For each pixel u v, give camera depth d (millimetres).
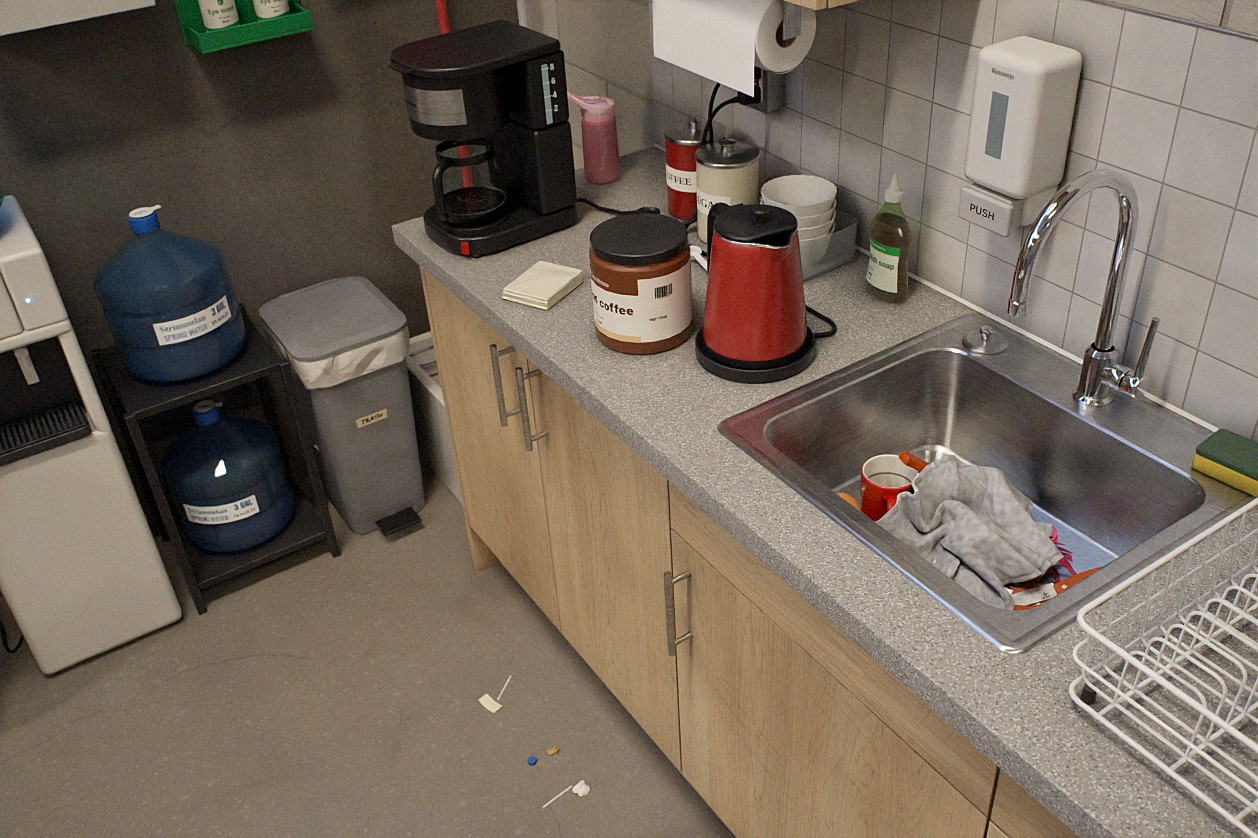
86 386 2253
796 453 1652
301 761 2289
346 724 2361
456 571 2727
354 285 2761
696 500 1507
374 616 2618
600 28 2490
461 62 1887
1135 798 1063
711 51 1686
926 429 1788
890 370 1692
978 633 1244
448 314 2223
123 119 2410
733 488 1475
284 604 2668
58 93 2320
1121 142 1481
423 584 2697
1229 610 1250
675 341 1759
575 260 2031
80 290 2523
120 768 2301
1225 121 1352
